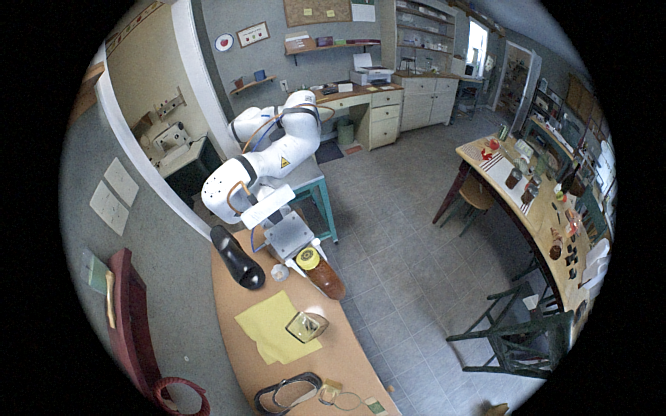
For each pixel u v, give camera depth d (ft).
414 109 6.192
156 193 1.034
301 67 4.808
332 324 1.202
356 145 6.933
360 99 4.762
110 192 0.430
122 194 0.566
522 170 1.782
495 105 9.205
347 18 3.811
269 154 1.224
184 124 3.872
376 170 5.918
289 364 0.954
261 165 1.095
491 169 2.217
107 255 0.290
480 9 3.226
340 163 6.302
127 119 2.241
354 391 0.762
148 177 0.905
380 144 6.464
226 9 2.197
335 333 1.148
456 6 3.403
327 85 5.159
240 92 4.555
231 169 0.963
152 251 0.786
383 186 5.438
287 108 1.195
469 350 2.045
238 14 2.540
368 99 4.853
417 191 5.185
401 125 6.588
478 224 4.148
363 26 4.217
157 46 1.536
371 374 0.865
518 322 1.212
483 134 7.242
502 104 9.689
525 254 3.085
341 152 6.702
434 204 4.810
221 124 3.712
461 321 2.623
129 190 0.655
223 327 1.134
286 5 2.885
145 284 0.534
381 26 4.289
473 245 3.785
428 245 4.042
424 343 2.520
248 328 1.109
